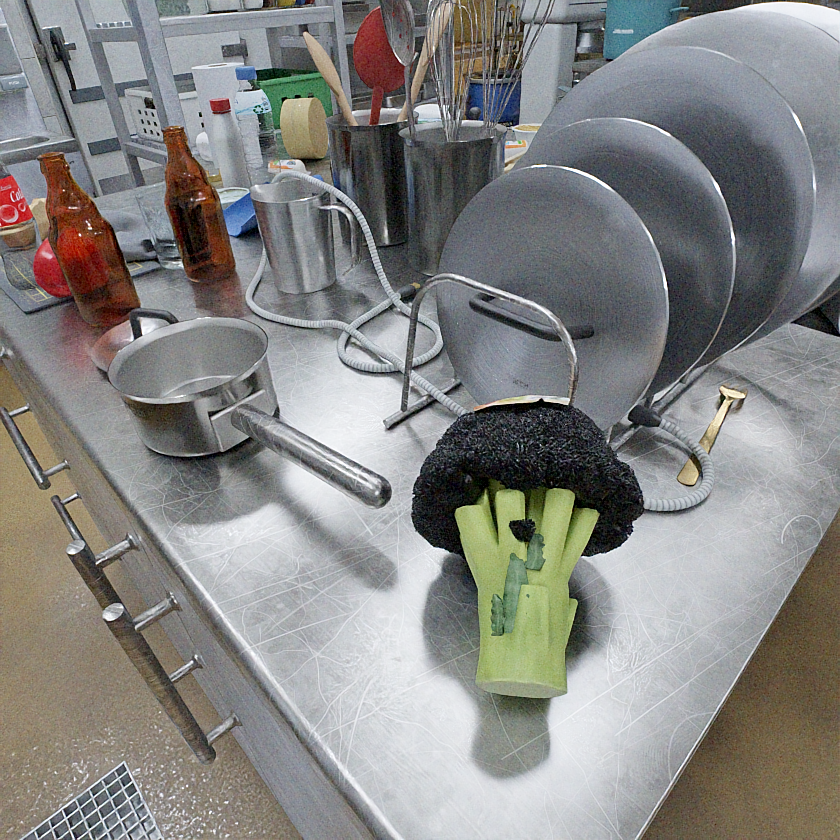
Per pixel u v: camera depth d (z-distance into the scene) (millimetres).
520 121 3225
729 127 402
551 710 281
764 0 4847
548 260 399
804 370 510
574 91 473
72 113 2710
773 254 401
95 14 2607
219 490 420
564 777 257
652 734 269
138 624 468
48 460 1873
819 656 1210
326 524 388
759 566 343
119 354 462
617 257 358
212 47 3017
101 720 1173
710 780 1032
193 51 2962
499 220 416
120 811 1048
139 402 417
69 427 500
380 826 246
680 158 371
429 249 688
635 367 368
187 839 995
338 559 364
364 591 343
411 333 438
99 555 527
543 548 272
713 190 362
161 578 505
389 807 250
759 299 416
